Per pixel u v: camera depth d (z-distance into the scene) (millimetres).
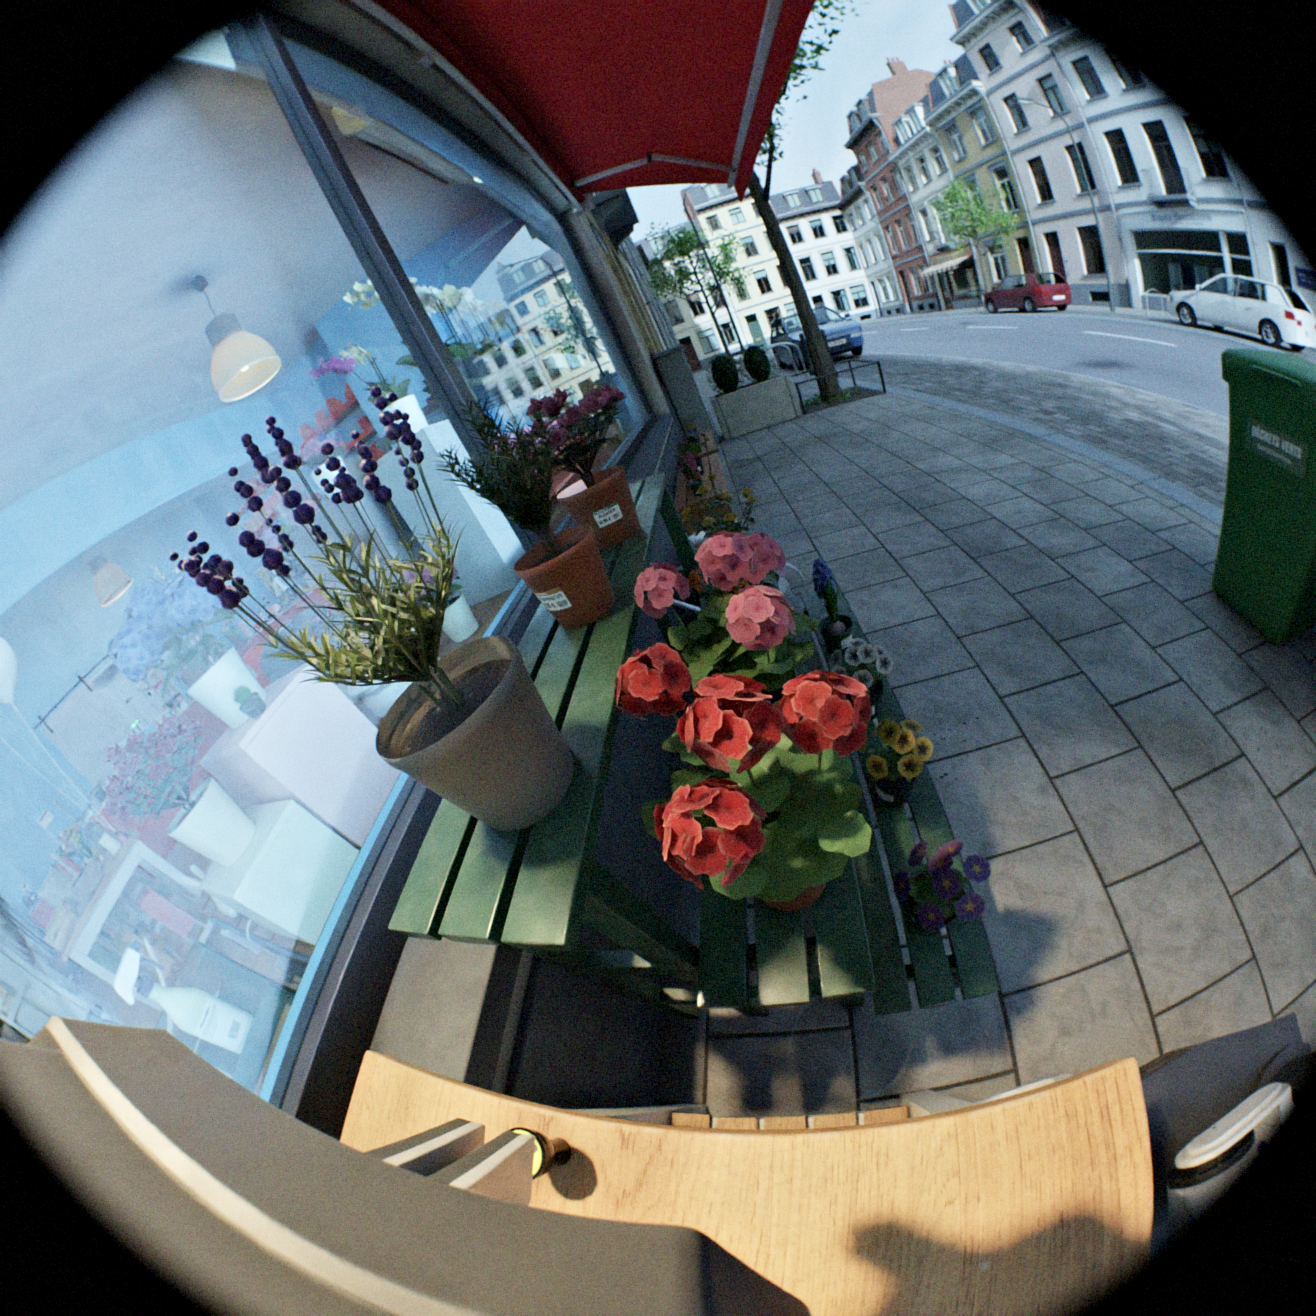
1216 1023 250
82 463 1991
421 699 373
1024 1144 95
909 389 4180
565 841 325
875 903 628
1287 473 359
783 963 409
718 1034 759
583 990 607
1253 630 654
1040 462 1898
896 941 566
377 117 899
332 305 3291
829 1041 662
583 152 2021
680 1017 795
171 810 3028
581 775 375
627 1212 138
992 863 772
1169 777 639
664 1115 503
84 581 3230
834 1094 577
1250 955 274
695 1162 155
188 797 525
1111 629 1000
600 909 334
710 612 565
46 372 879
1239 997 242
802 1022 714
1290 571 446
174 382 2375
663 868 1052
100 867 1091
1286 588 475
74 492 1959
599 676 484
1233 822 463
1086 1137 79
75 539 2023
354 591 248
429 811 630
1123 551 1176
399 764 277
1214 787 542
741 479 3469
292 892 580
